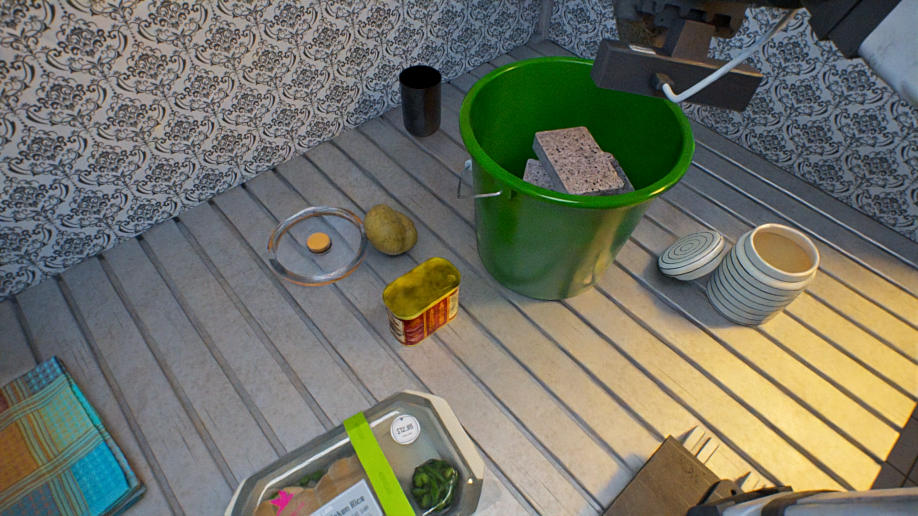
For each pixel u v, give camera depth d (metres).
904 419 0.614
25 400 0.586
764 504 0.345
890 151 0.754
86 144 0.631
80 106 0.600
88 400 0.592
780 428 0.603
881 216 0.810
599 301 0.707
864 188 0.807
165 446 0.571
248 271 0.722
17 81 0.544
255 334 0.661
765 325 0.690
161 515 0.528
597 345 0.665
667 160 0.594
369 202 0.811
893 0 0.198
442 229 0.781
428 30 0.902
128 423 0.591
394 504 0.480
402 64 0.910
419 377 0.631
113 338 0.652
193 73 0.667
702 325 0.689
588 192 0.549
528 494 0.551
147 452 0.578
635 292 0.718
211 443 0.586
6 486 0.530
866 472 0.575
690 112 0.967
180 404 0.602
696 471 0.535
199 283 0.707
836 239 0.790
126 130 0.653
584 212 0.522
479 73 1.044
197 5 0.619
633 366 0.648
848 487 0.569
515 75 0.646
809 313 0.704
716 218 0.811
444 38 0.941
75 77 0.578
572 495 0.551
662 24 0.374
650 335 0.676
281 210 0.796
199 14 0.627
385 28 0.835
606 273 0.737
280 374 0.628
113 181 0.683
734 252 0.650
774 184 0.863
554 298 0.696
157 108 0.663
